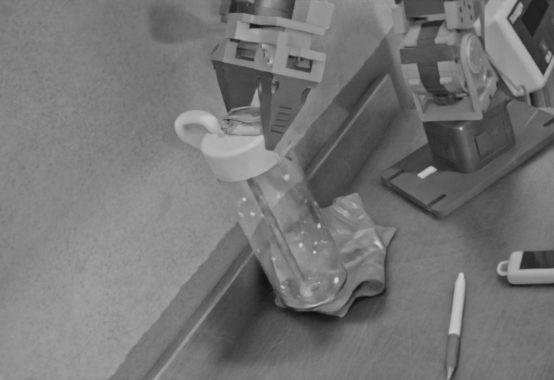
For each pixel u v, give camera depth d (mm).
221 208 866
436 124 932
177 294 815
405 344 770
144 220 775
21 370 660
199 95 833
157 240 790
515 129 979
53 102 682
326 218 890
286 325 855
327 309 829
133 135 760
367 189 1008
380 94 1090
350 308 841
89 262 721
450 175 951
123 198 752
